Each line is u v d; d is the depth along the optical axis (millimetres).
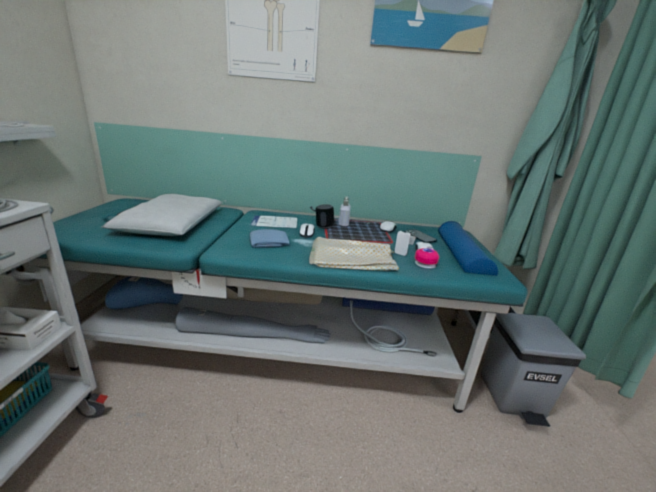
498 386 1397
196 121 1641
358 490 1047
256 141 1658
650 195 1144
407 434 1247
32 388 1096
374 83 1525
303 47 1481
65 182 1572
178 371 1447
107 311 1483
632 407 1461
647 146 1198
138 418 1220
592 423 1363
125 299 1463
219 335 1391
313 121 1606
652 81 1195
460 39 1426
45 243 928
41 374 1068
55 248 960
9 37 1256
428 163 1647
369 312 1644
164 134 1673
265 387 1402
